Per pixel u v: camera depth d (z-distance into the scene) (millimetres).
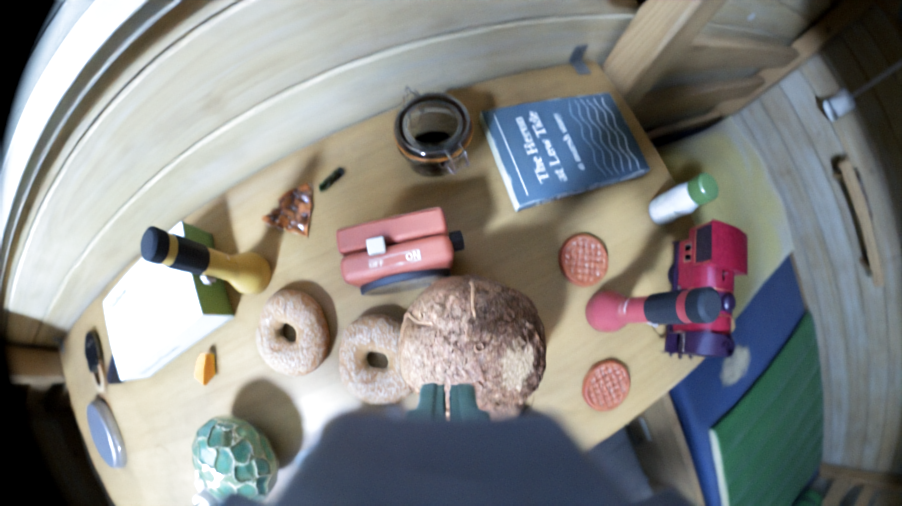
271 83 210
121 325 165
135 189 169
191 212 273
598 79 409
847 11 288
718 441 646
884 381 485
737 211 659
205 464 140
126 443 153
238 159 264
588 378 308
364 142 328
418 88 337
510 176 329
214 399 231
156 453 176
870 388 559
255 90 204
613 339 330
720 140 730
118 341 159
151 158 164
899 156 354
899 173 373
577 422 304
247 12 131
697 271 292
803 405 741
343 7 183
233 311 261
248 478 162
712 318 174
